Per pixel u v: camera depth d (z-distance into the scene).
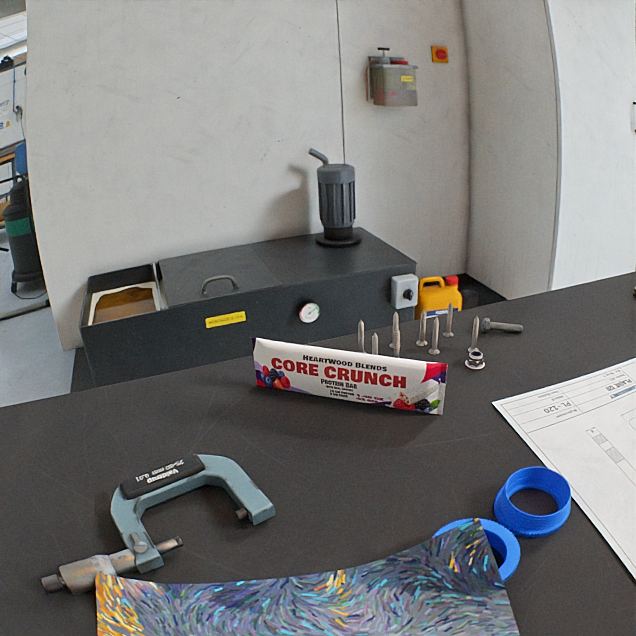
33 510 0.280
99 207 1.709
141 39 1.472
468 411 0.373
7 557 0.235
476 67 1.886
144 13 1.418
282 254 1.818
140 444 0.352
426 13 1.770
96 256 1.783
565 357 0.430
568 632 0.186
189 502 0.301
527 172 1.808
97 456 0.338
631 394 0.367
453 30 1.842
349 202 1.815
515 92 1.713
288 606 0.230
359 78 1.832
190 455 0.314
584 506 0.269
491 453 0.329
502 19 1.583
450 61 1.911
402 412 0.377
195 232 1.889
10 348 2.217
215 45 1.589
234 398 0.403
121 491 0.287
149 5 1.407
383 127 1.959
